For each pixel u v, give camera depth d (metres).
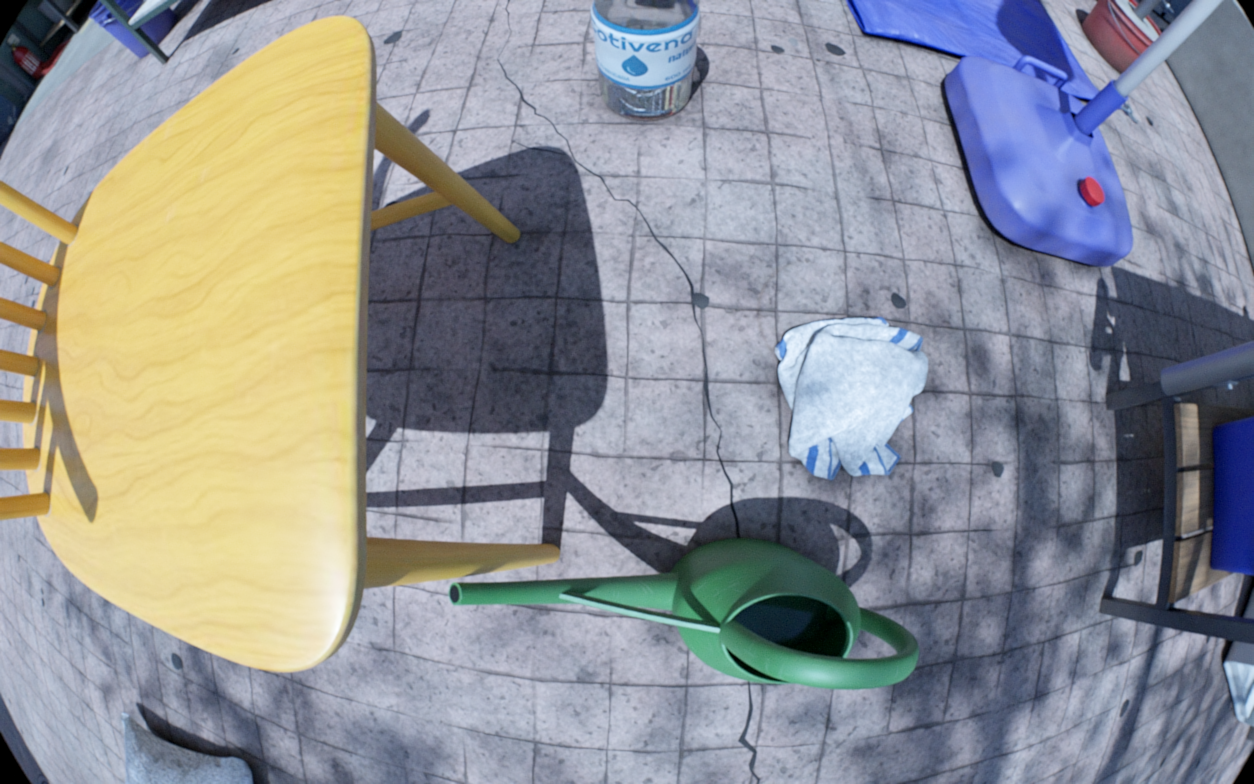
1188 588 0.401
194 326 0.225
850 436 0.613
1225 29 0.454
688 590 0.487
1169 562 0.436
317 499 0.208
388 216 0.529
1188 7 0.214
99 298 0.237
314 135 0.245
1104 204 0.585
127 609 0.197
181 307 0.228
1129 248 0.602
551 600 0.449
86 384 0.225
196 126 0.259
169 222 0.243
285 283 0.226
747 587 0.449
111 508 0.209
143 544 0.205
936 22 0.768
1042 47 0.792
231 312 0.224
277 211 0.235
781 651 0.347
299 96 0.251
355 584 0.206
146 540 0.205
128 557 0.204
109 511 0.209
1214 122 0.705
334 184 0.240
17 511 0.167
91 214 0.251
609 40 0.579
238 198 0.238
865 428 0.610
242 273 0.228
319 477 0.211
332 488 0.211
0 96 0.831
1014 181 0.611
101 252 0.245
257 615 0.195
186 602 0.197
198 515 0.205
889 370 0.600
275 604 0.196
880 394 0.594
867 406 0.593
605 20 0.554
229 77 0.266
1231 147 0.659
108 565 0.202
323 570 0.202
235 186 0.240
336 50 0.259
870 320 0.647
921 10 0.781
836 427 0.600
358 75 0.257
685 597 0.483
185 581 0.199
